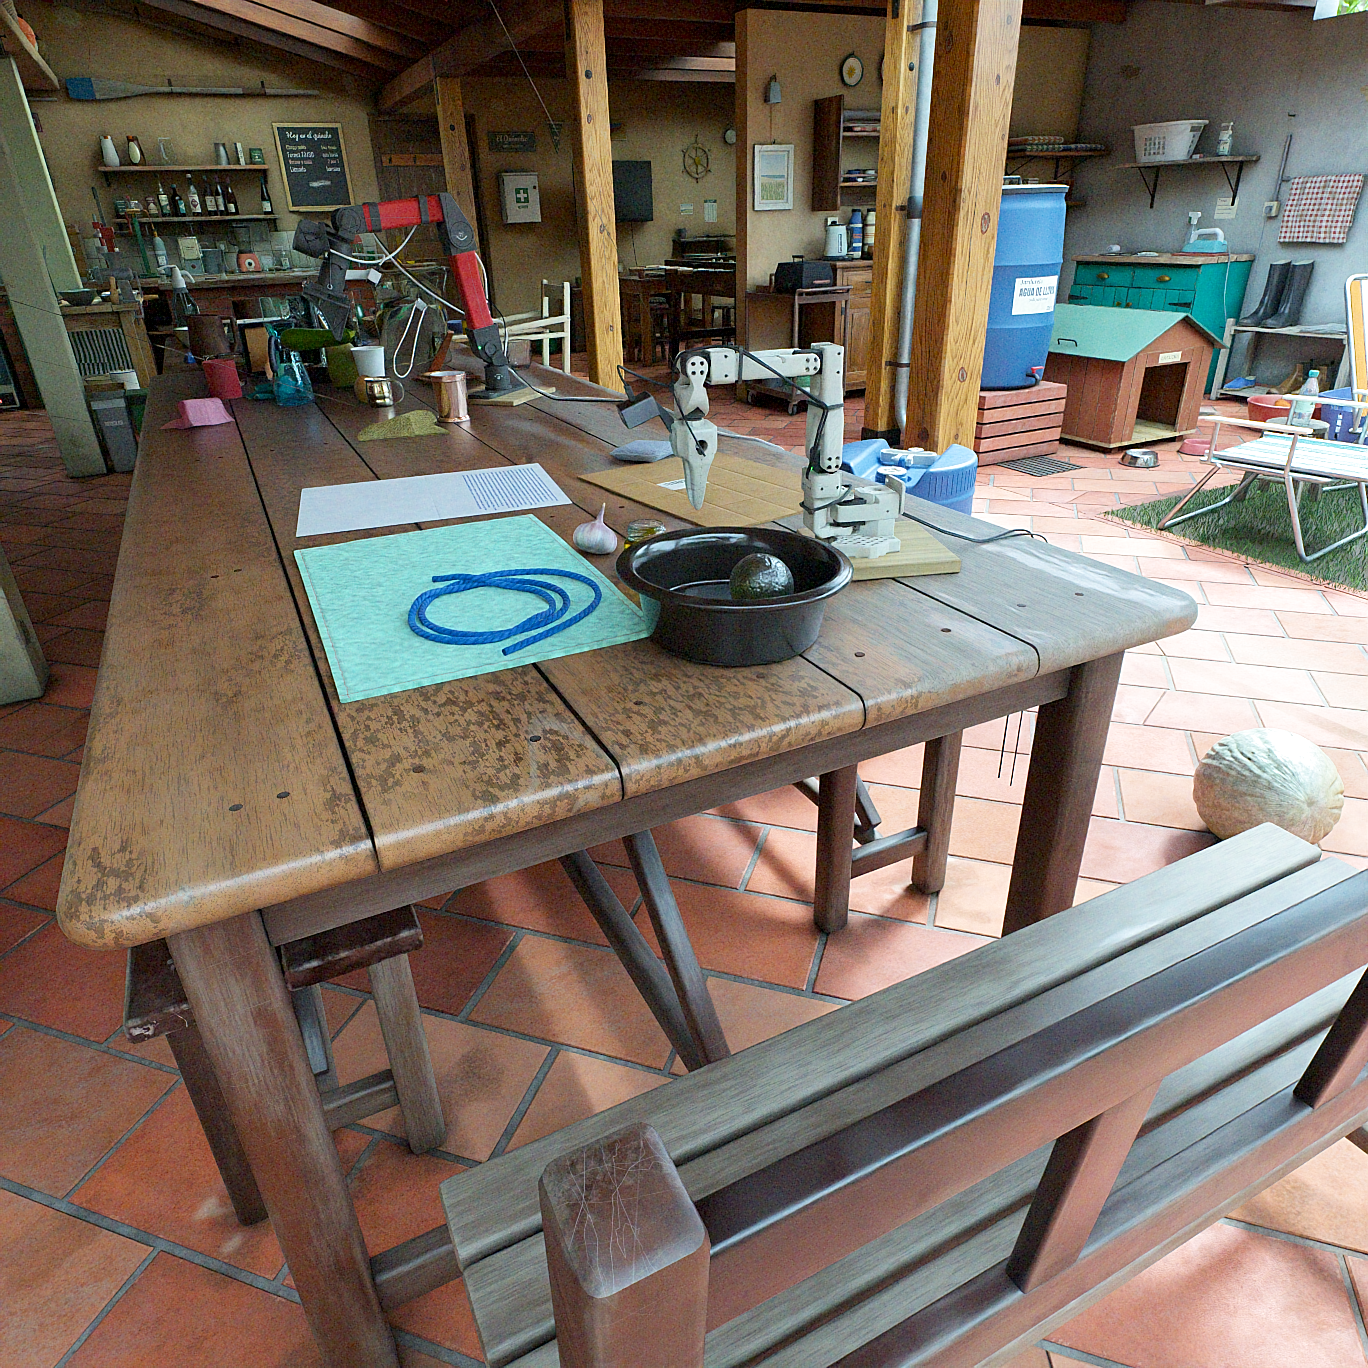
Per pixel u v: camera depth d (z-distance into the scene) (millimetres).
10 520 4423
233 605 1124
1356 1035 581
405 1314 1133
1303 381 5748
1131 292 6226
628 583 912
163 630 1060
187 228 7806
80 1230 1243
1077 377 4904
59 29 6979
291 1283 1171
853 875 1680
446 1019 1557
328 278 2087
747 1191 338
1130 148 6539
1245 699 2448
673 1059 1467
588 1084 1426
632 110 8995
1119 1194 571
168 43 7286
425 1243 1018
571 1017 1547
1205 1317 1100
